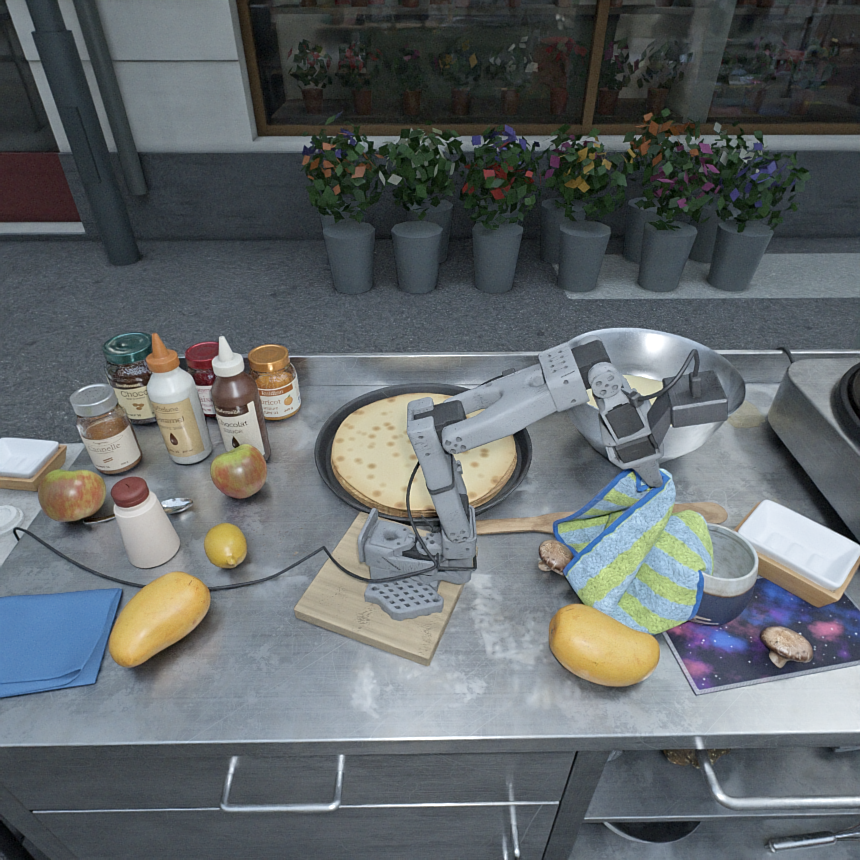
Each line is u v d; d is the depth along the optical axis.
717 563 0.697
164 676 0.618
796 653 0.602
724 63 3.429
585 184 2.733
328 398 1.017
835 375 0.885
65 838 0.760
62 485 0.749
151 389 0.807
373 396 0.989
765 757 0.885
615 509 0.677
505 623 0.668
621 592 0.640
